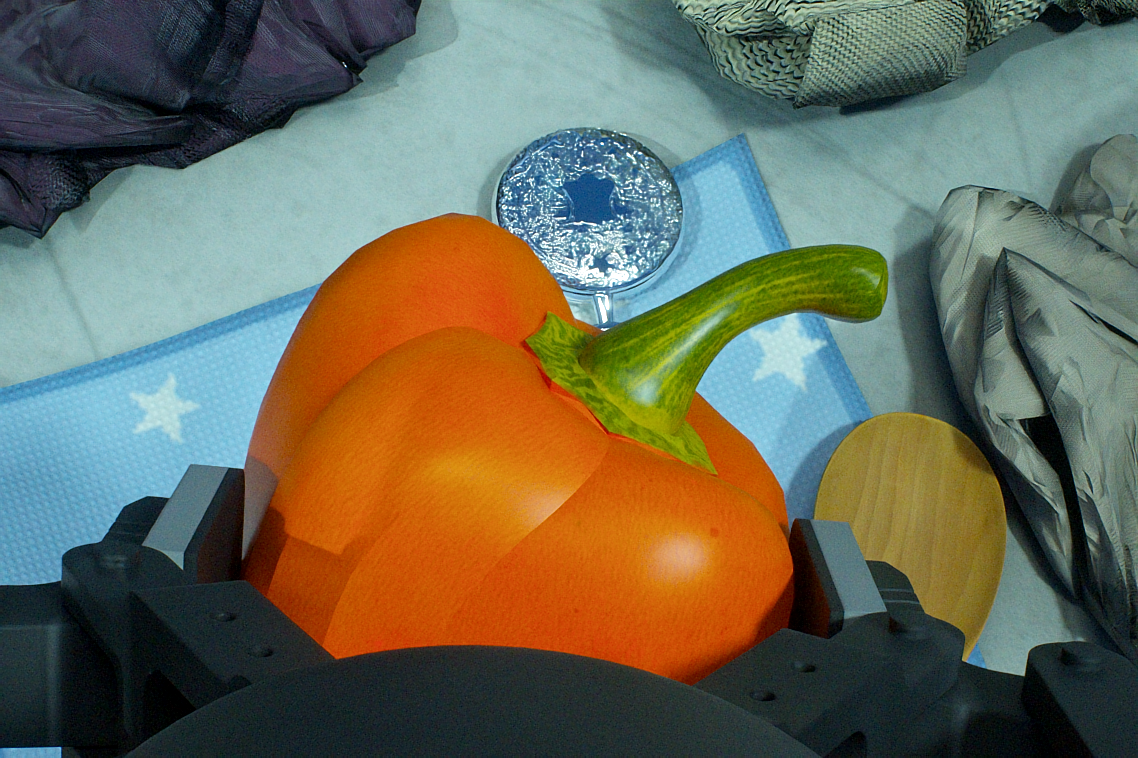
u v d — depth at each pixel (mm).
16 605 210
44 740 209
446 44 516
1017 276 463
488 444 232
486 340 247
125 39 460
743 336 486
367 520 230
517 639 230
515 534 231
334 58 492
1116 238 490
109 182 491
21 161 466
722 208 500
